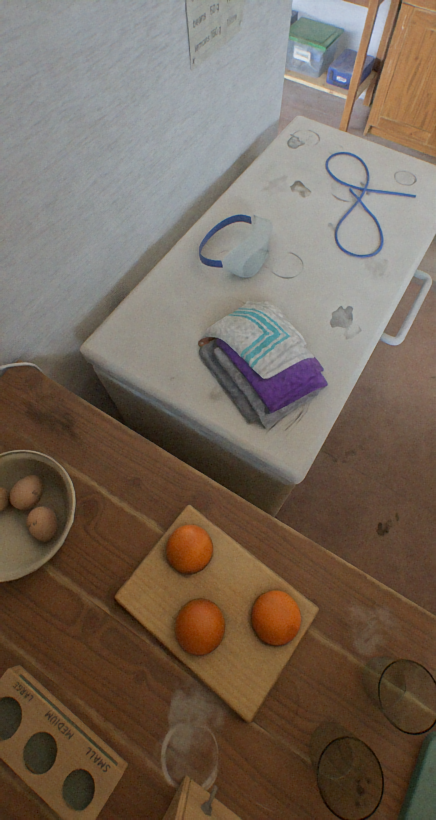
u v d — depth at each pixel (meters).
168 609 0.579
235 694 0.536
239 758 0.519
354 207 0.998
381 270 0.909
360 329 0.838
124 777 0.508
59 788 0.476
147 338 0.819
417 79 2.164
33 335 0.788
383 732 0.533
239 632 0.568
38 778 0.480
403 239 0.953
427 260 2.090
